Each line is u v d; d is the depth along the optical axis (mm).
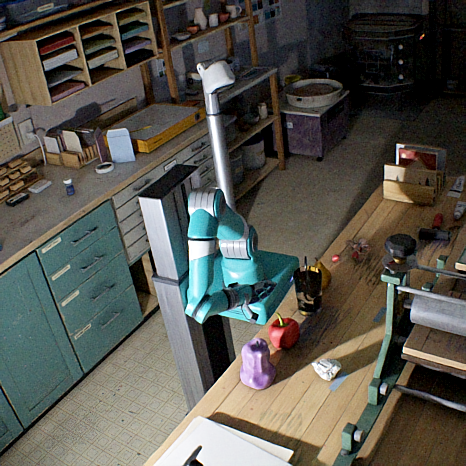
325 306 1631
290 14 4903
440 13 5374
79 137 3152
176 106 3235
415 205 2047
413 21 5098
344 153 4633
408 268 1210
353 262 1799
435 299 1225
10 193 2654
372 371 1387
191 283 1425
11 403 2289
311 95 4451
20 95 2706
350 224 1994
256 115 4183
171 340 1951
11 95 2742
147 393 2629
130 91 3459
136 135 2910
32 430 2494
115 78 3329
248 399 1366
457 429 1192
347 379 1377
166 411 2518
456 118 5006
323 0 5347
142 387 2667
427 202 2023
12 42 2532
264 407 1337
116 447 2366
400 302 1265
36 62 2506
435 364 1198
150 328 3043
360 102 5630
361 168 4358
